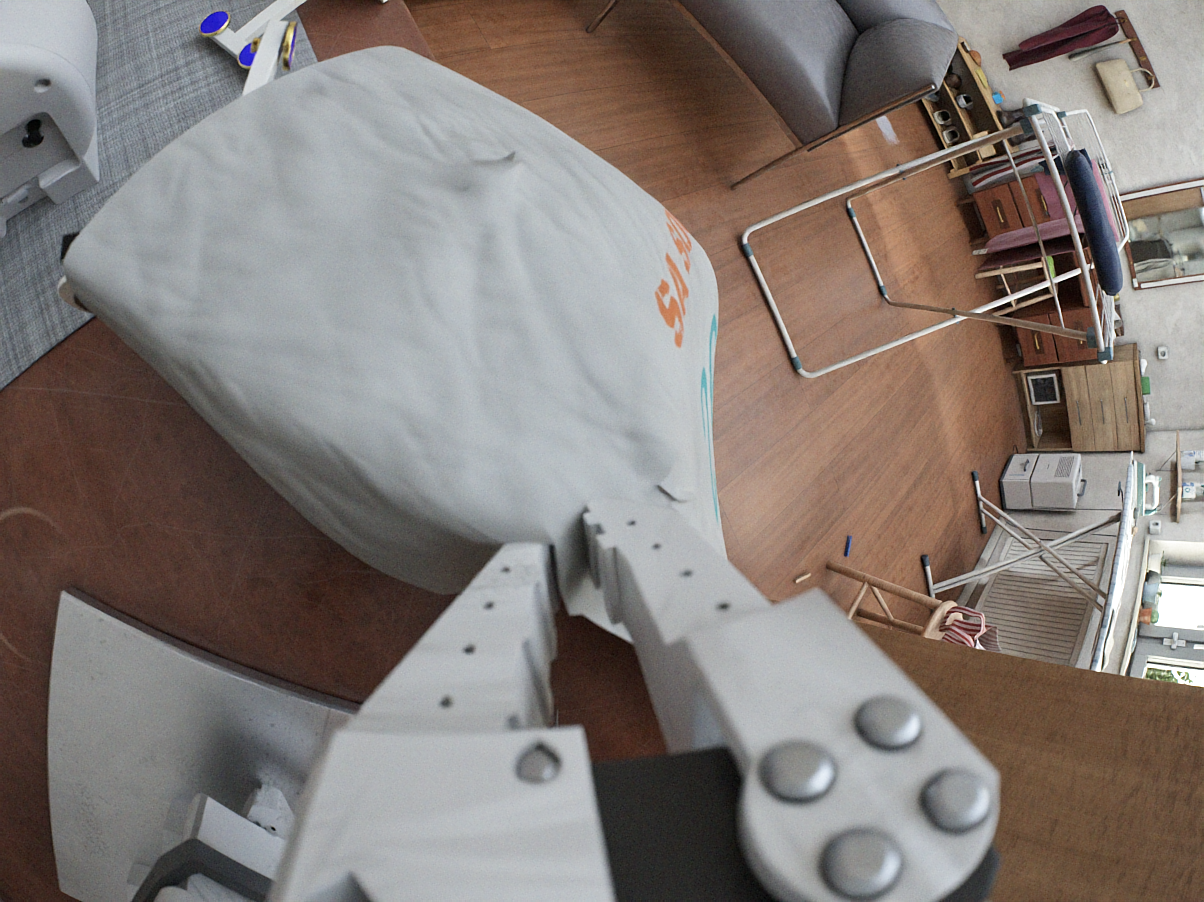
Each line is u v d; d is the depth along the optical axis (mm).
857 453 1692
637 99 1273
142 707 123
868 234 1805
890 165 1974
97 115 113
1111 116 1478
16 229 100
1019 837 178
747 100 1499
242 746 142
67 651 109
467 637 69
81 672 111
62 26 56
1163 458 1873
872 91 933
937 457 2025
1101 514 1956
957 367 2177
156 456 141
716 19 975
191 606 146
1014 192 1991
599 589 104
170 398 144
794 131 1140
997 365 2516
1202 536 1325
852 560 1677
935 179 2247
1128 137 1459
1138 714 181
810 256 1600
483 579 83
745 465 1418
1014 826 186
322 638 170
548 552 94
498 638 69
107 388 131
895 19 1004
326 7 162
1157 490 1488
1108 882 112
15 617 103
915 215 2053
